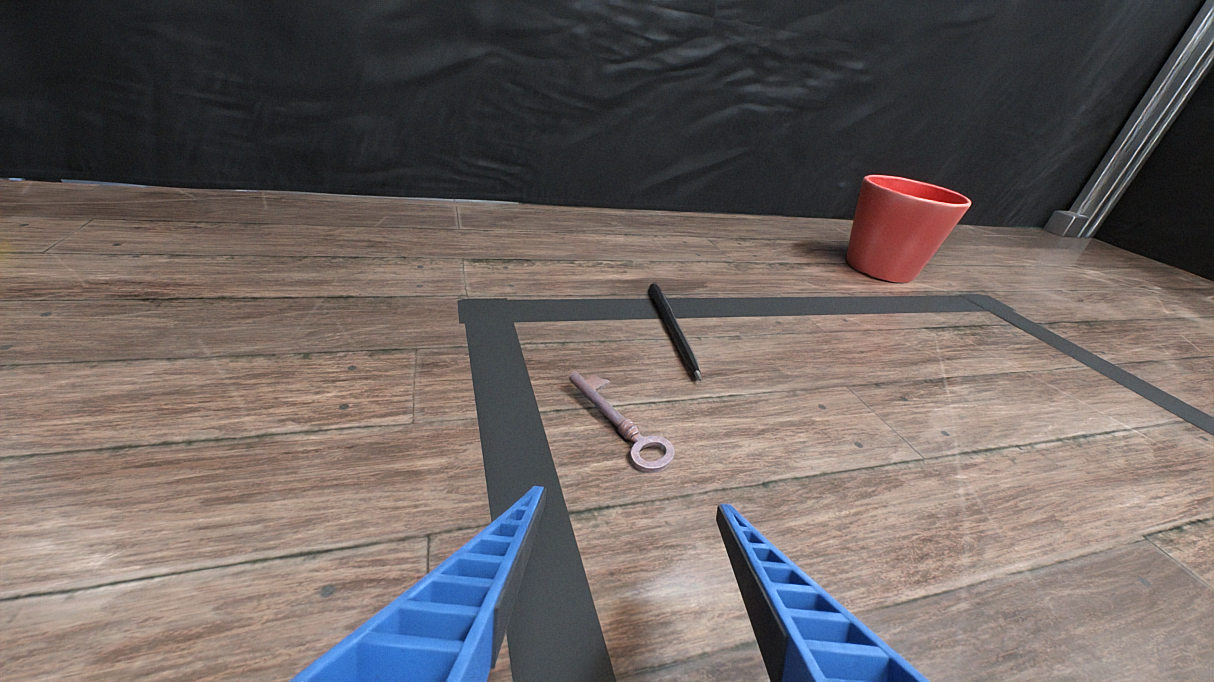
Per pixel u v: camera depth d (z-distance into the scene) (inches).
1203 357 19.77
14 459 8.56
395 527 8.49
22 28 16.37
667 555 8.77
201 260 15.17
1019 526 10.56
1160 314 23.44
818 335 16.71
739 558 5.96
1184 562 10.35
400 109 20.57
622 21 20.91
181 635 6.68
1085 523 10.91
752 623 5.27
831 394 13.81
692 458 10.91
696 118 24.19
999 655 8.06
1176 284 28.22
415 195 22.59
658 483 10.16
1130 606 9.23
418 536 8.40
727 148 25.65
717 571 8.64
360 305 14.28
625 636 7.49
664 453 10.92
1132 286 26.67
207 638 6.70
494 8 19.63
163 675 6.28
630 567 8.47
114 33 16.83
